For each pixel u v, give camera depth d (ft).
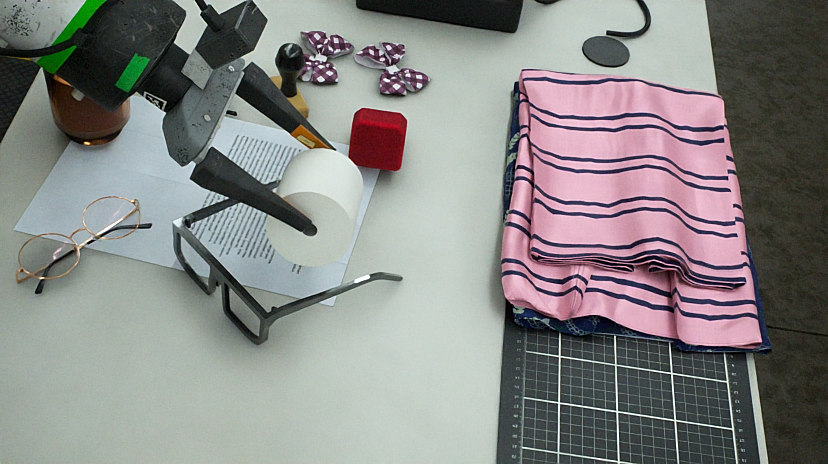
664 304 3.423
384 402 3.096
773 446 6.879
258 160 3.679
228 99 2.974
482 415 3.106
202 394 3.041
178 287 3.282
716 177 3.805
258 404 3.041
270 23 4.188
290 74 3.732
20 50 2.741
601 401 3.176
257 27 2.797
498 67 4.175
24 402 2.956
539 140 3.801
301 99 3.825
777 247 8.075
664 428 3.139
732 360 3.337
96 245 3.349
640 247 3.452
